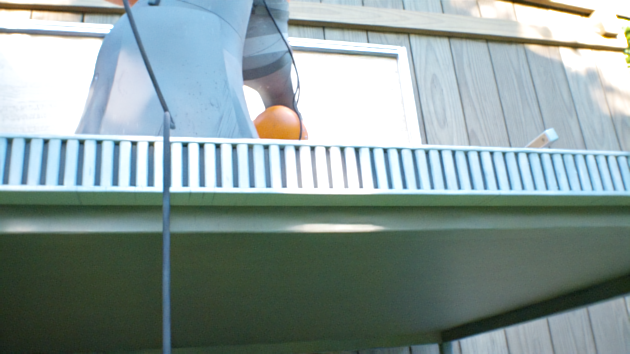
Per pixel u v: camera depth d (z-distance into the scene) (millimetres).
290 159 455
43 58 1847
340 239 512
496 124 2434
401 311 1257
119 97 507
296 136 1147
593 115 2584
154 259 659
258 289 878
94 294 820
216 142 443
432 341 1789
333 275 826
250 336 1465
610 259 912
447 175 487
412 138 2063
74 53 1881
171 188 421
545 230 548
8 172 398
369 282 901
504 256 809
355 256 727
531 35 2620
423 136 2326
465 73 2495
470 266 854
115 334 1241
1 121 1738
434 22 2510
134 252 624
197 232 457
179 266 700
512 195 497
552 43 2670
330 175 462
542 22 2721
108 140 423
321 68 2106
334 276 834
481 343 2063
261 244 635
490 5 2680
